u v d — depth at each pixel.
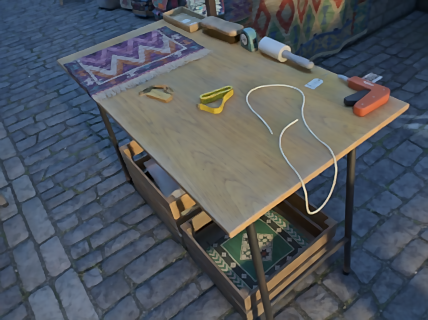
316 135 0.850
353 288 1.320
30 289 1.479
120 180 1.904
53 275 1.517
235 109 0.971
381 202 1.594
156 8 3.452
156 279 1.443
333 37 2.437
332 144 0.820
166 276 1.448
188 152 0.860
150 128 0.952
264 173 0.777
